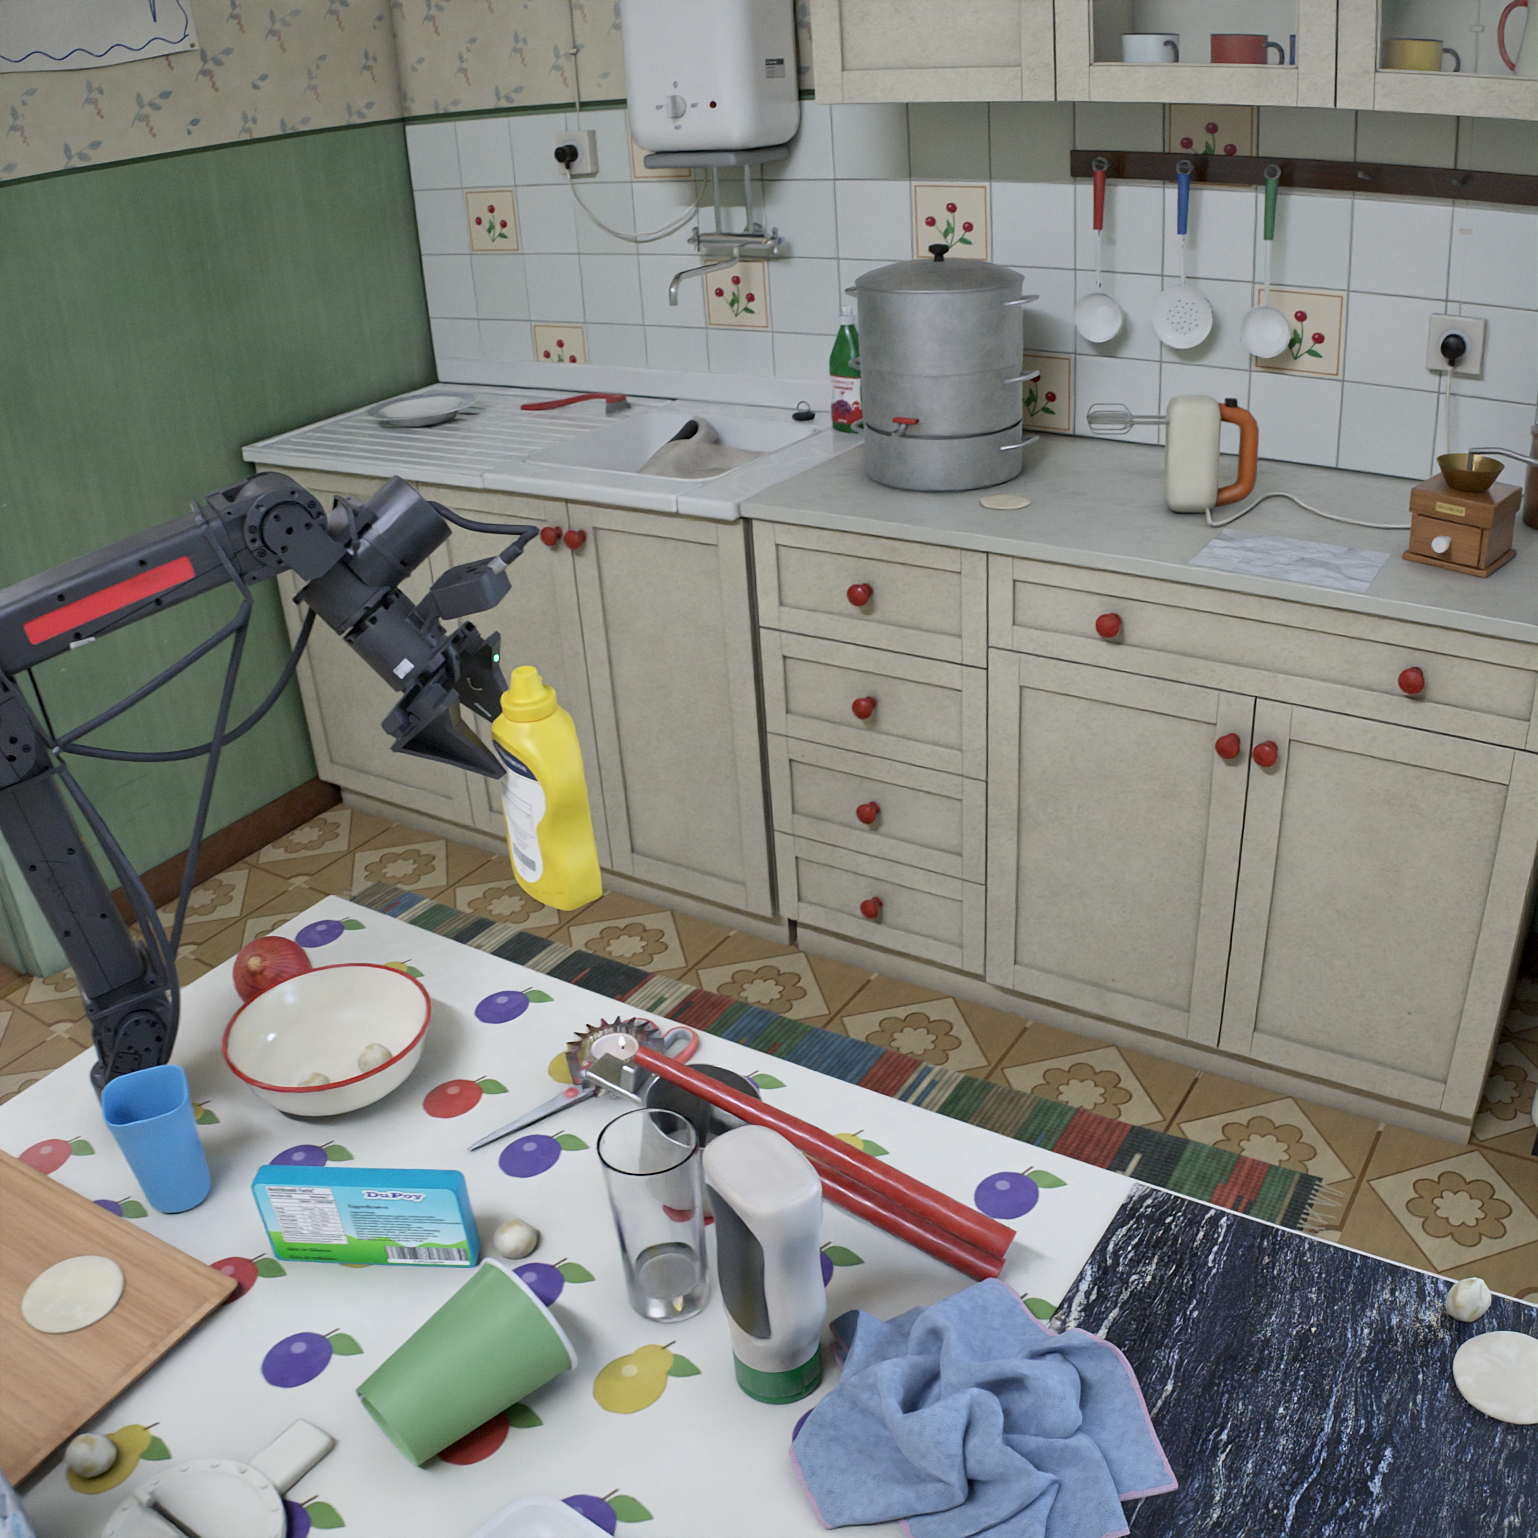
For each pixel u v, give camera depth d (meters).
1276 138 2.087
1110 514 2.091
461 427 2.850
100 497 2.599
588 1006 1.263
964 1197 1.028
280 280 2.831
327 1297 0.966
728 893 2.632
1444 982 1.941
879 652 2.228
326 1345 0.927
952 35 1.998
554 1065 1.191
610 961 2.659
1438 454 2.161
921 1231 0.958
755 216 2.642
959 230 2.440
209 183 2.631
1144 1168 2.093
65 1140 1.121
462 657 1.133
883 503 2.188
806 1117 1.118
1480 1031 1.930
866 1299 0.948
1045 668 2.081
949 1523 0.772
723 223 2.685
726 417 2.743
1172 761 2.039
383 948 1.359
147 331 2.600
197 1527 0.791
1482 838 1.826
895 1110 1.119
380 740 3.024
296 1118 1.141
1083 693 2.064
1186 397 2.017
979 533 2.038
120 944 1.052
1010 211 2.375
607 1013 1.252
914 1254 0.982
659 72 2.380
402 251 3.084
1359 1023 2.044
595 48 2.668
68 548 2.565
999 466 2.226
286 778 3.139
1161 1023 2.230
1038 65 1.944
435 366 3.248
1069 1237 0.985
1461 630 1.724
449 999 1.281
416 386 3.214
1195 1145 2.127
